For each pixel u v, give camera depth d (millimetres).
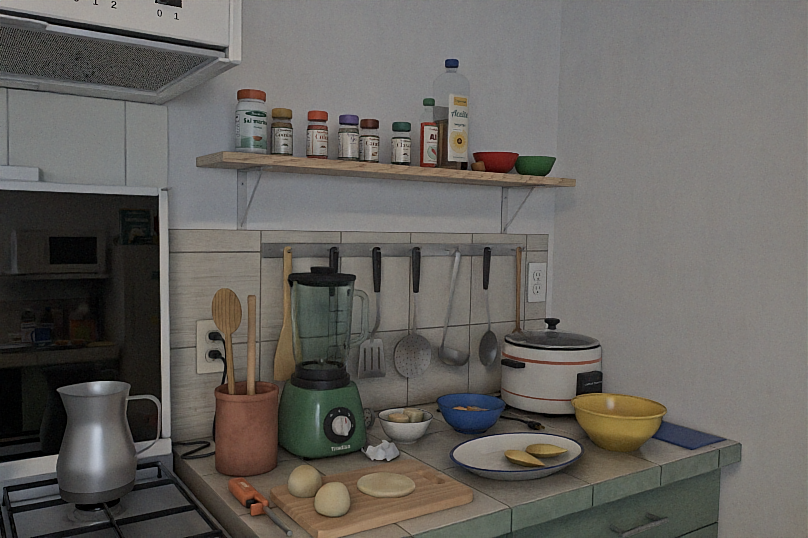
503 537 1238
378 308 1644
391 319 1728
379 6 1664
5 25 857
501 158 1725
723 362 1602
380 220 1704
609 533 1366
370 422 1569
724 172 1592
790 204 1469
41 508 1134
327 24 1590
